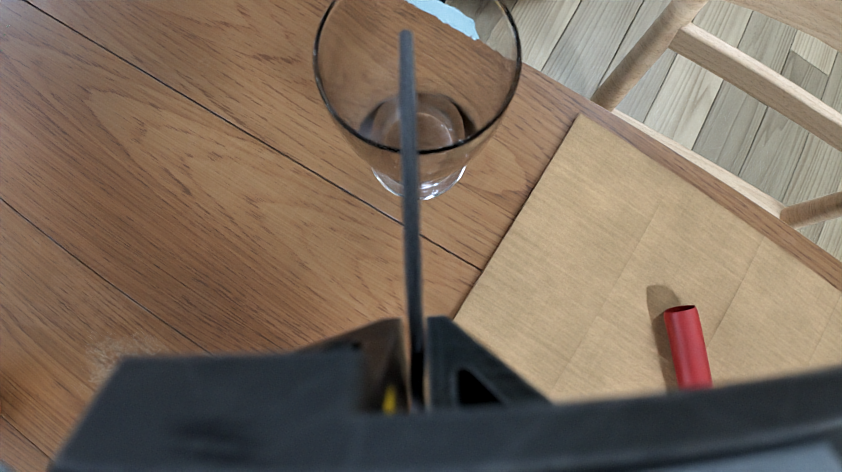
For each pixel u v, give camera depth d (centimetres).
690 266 31.5
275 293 32.0
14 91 33.6
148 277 32.1
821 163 107.5
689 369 28.8
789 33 110.9
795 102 42.2
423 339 8.8
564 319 31.3
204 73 33.5
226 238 32.4
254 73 33.5
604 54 110.4
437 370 8.1
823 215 54.3
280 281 32.1
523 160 32.7
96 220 32.6
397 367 8.0
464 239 32.3
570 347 31.1
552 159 32.3
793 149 107.9
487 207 32.5
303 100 33.3
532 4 111.7
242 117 33.2
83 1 34.3
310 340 31.7
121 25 34.0
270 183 32.7
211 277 32.1
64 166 33.0
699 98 109.2
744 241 31.7
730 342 31.0
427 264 32.1
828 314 31.1
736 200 32.4
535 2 111.8
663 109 109.0
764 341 31.0
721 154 107.9
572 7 111.6
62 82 33.6
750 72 42.2
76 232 32.5
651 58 47.6
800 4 33.0
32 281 32.1
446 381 7.9
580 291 31.4
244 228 32.4
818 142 108.1
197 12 34.0
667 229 31.8
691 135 108.3
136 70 33.6
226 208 32.6
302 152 32.9
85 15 34.2
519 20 111.3
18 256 32.3
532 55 110.4
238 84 33.4
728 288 31.4
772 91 42.8
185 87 33.5
